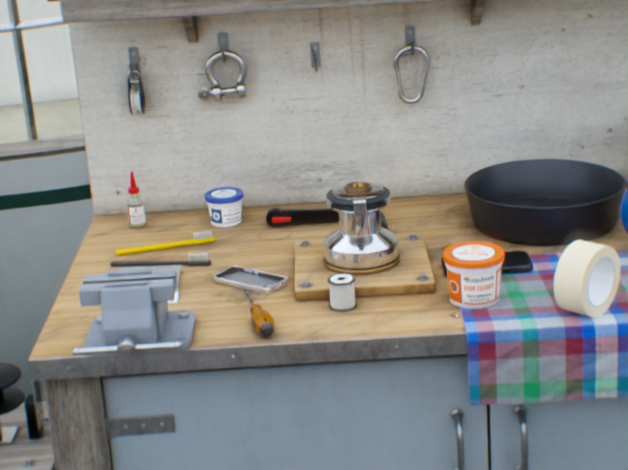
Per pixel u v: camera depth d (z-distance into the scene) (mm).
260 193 2641
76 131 3744
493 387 2033
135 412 2102
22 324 4000
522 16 2522
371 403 2104
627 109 2591
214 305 2169
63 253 3792
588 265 1979
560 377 2028
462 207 2567
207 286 2251
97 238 2521
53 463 2406
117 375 2087
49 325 2133
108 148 2603
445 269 2225
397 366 2081
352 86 2565
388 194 2208
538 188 2579
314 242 2371
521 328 2008
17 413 2602
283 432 2120
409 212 2557
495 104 2583
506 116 2592
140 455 2130
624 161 2629
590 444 2135
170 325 2066
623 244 2324
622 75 2567
